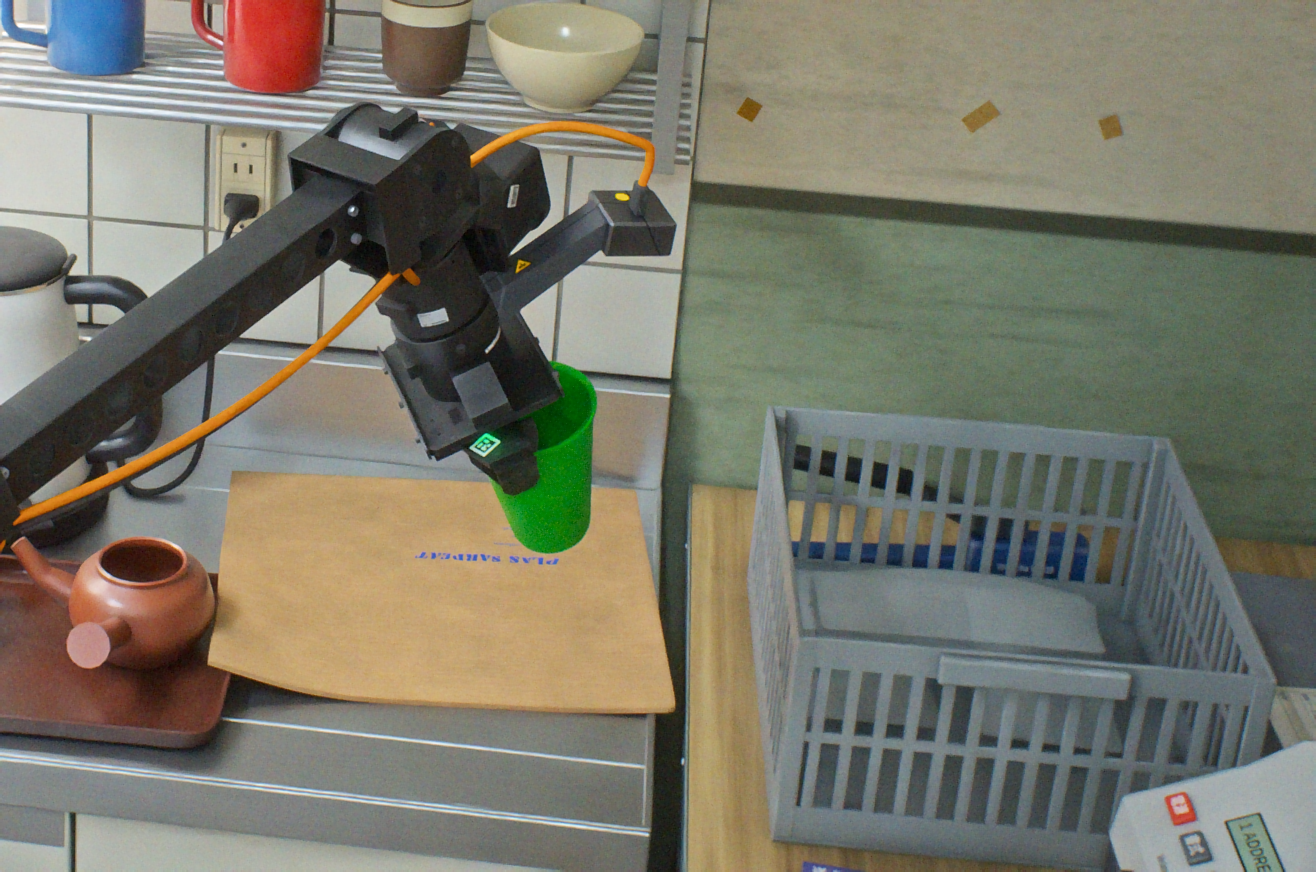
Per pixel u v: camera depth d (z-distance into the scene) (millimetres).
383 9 1830
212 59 1911
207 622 1778
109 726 1685
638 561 1939
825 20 1911
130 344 1221
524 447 1409
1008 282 1973
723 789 1676
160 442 2102
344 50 1943
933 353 2006
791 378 2033
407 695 1758
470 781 1674
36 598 1860
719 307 2017
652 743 1717
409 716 1742
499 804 1651
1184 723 1723
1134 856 1470
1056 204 1942
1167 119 1902
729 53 1933
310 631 1819
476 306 1416
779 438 1854
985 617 1883
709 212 1987
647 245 1423
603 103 1852
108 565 1830
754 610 1848
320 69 1855
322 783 1666
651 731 1730
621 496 2036
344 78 1878
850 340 2012
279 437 2090
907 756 1587
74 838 1735
